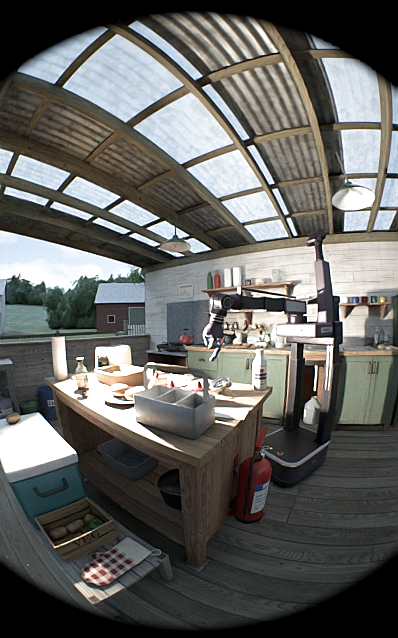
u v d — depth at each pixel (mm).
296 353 1639
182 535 673
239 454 872
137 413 725
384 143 721
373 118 608
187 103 921
